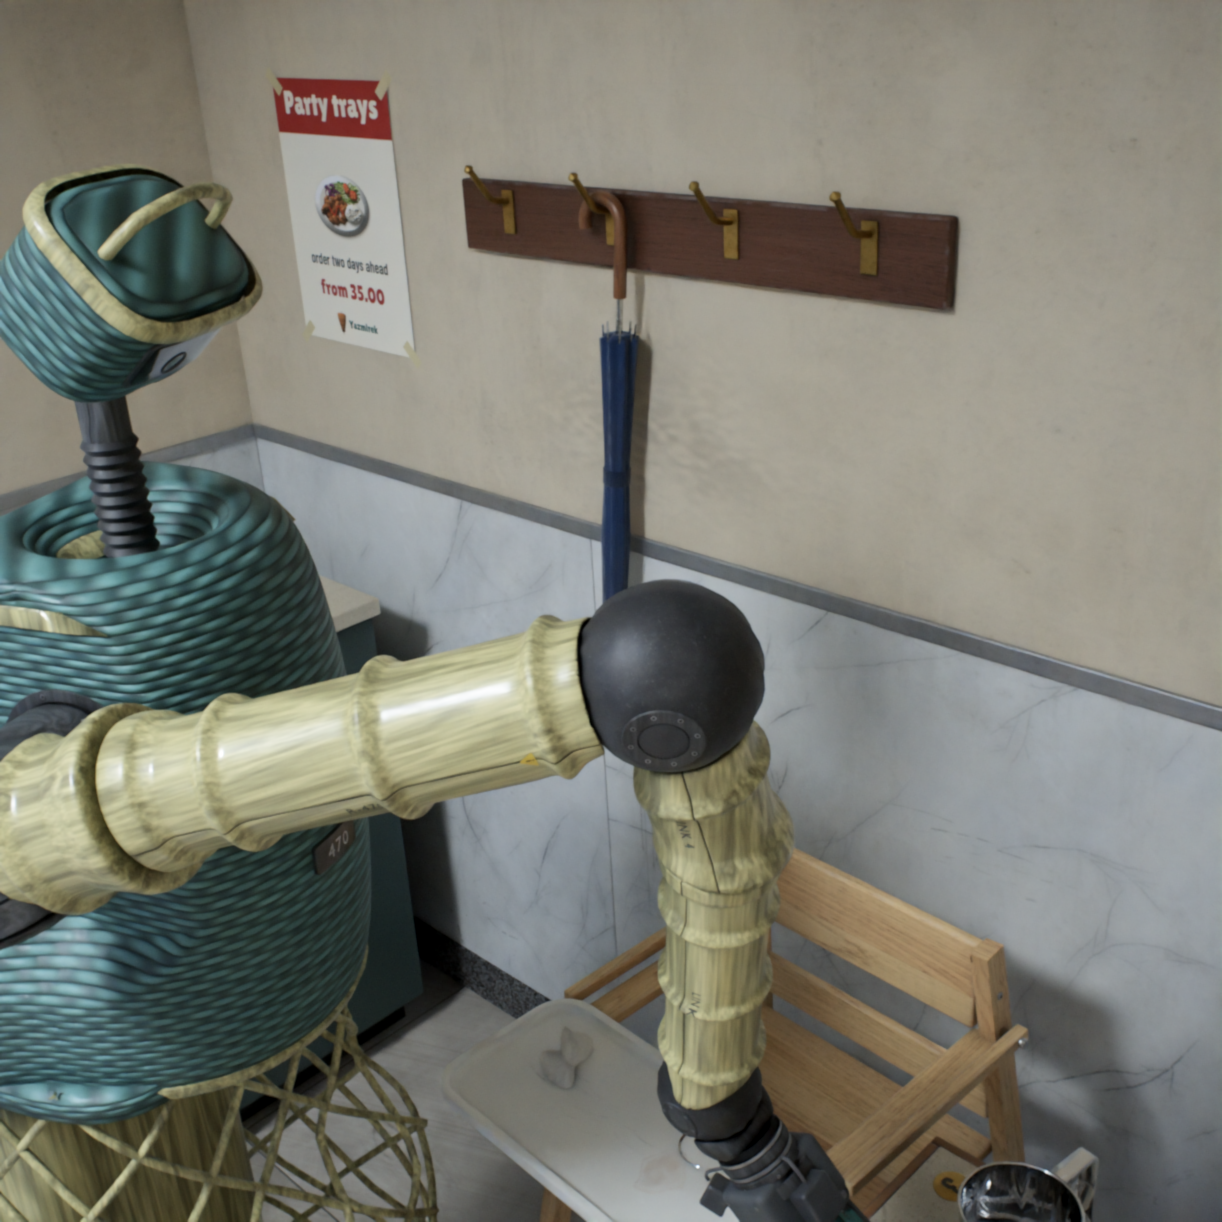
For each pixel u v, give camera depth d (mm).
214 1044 1188
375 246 2252
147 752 921
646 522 2039
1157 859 1636
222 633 1074
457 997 2850
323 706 884
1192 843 1596
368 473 2494
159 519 1205
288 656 1129
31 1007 1160
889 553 1753
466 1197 2382
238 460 2707
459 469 2305
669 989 1045
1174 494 1468
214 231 1061
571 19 1812
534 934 2638
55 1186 1245
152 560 1063
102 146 2359
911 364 1636
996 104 1456
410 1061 2689
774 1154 1156
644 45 1745
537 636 842
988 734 1743
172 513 1205
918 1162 1433
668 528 2012
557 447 2118
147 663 1044
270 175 2389
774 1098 1780
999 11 1421
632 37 1754
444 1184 2411
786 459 1816
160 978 1139
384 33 2068
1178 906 1638
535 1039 1632
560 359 2047
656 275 1862
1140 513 1501
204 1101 1539
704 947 979
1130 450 1485
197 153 2482
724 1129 1143
